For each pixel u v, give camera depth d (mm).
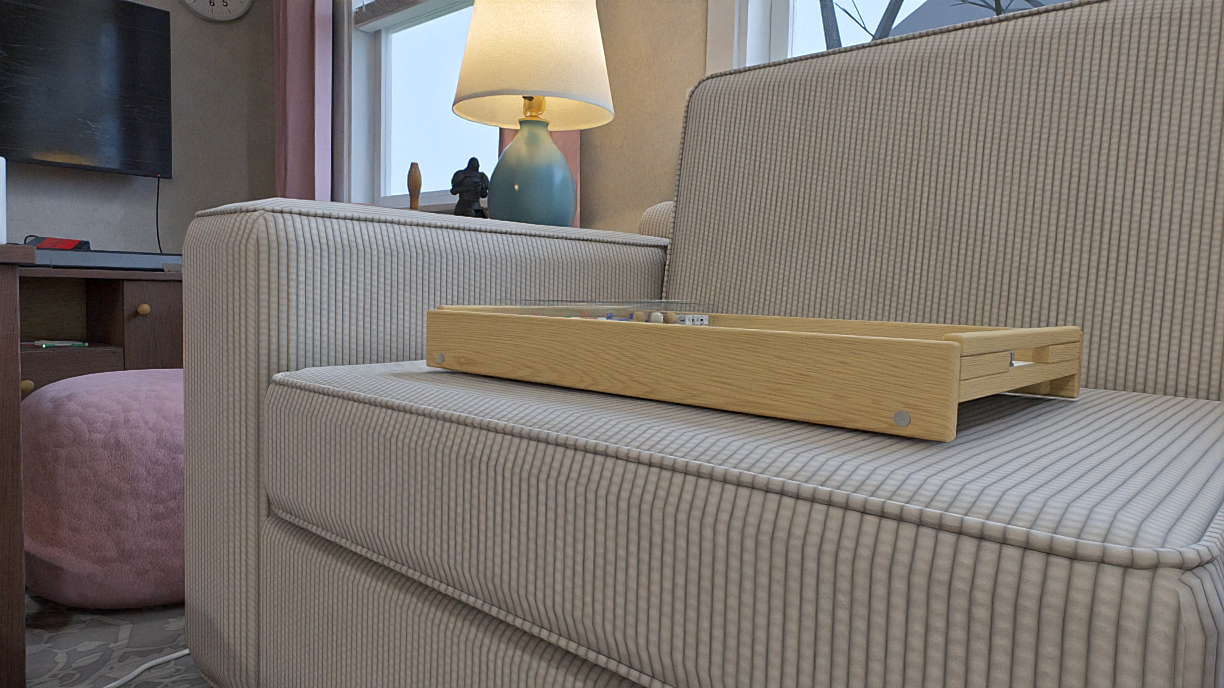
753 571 398
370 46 2809
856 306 1020
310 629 752
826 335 488
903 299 981
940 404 441
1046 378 579
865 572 358
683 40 1798
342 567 714
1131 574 299
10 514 967
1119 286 827
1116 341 823
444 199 2567
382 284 899
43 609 1252
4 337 951
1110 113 849
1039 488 363
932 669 339
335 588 718
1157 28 831
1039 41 907
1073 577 307
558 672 527
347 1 2758
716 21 1717
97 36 2534
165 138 2695
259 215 817
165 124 2693
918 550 345
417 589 644
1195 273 785
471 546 554
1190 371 779
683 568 428
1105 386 825
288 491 739
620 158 1937
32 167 2551
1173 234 800
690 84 1788
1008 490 357
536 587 509
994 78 935
